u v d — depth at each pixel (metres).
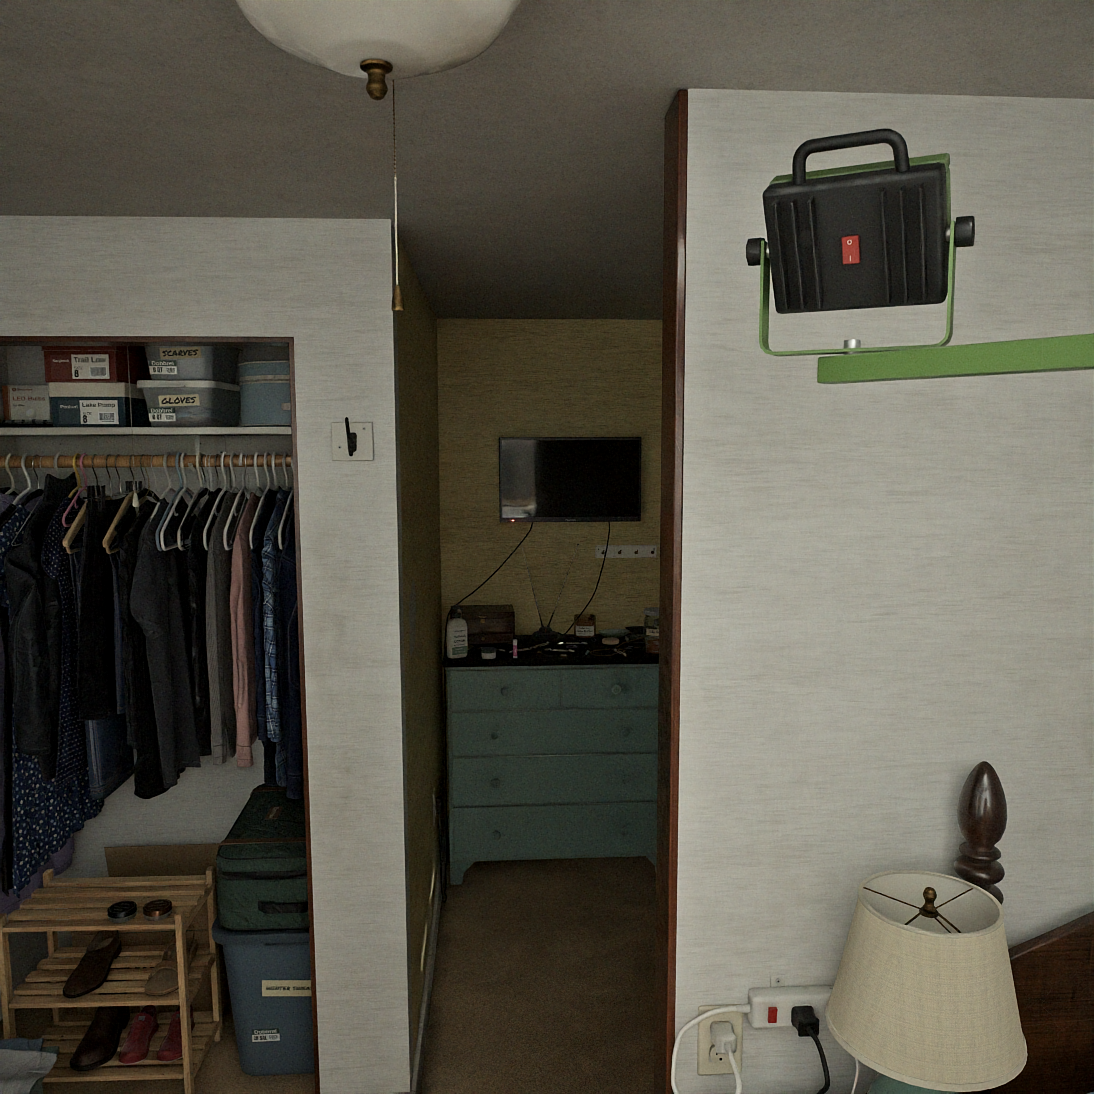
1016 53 1.165
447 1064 2.520
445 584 3.856
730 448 1.346
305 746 2.169
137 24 1.079
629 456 3.670
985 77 1.243
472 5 0.867
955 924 1.340
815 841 1.424
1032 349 0.731
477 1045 2.600
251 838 2.454
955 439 1.365
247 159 1.604
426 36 0.885
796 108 1.296
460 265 2.594
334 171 1.679
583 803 3.538
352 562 2.127
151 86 1.269
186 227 2.020
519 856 3.535
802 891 1.432
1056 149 1.326
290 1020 2.447
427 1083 2.445
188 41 1.126
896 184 0.810
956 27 1.091
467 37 0.911
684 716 1.388
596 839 3.547
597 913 3.327
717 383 1.334
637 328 3.785
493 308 3.450
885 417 1.355
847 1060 1.470
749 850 1.419
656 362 3.806
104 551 2.506
